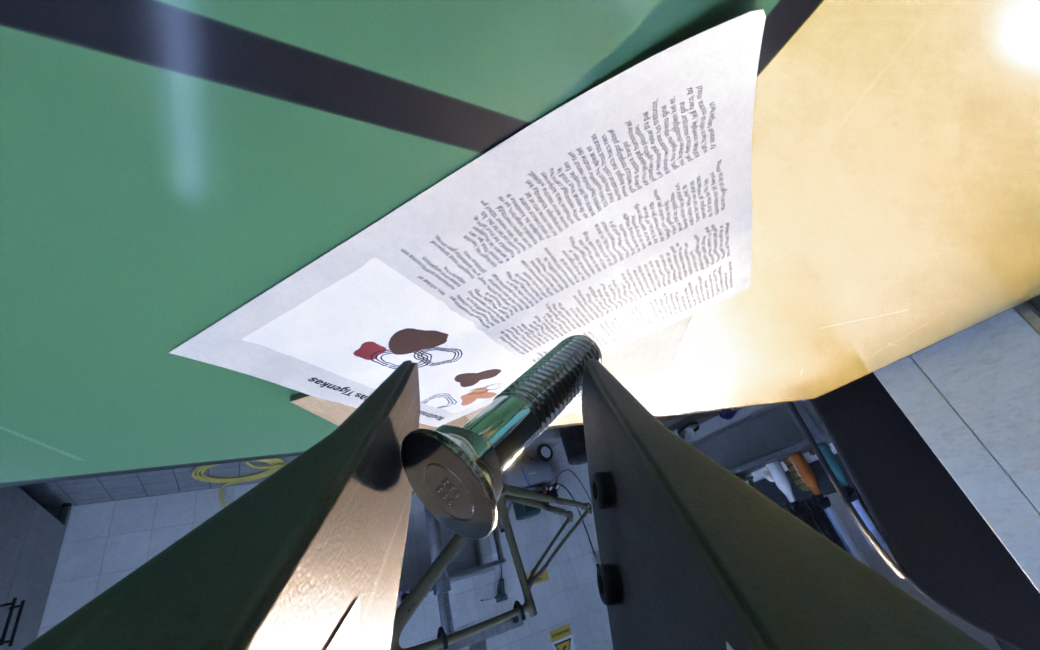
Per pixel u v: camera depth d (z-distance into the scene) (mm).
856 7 147
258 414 282
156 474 2445
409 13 115
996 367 623
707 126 173
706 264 261
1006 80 198
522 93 142
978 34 171
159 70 111
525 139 156
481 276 218
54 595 2289
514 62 133
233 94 120
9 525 1825
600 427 78
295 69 119
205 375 229
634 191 194
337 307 209
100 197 135
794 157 205
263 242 166
